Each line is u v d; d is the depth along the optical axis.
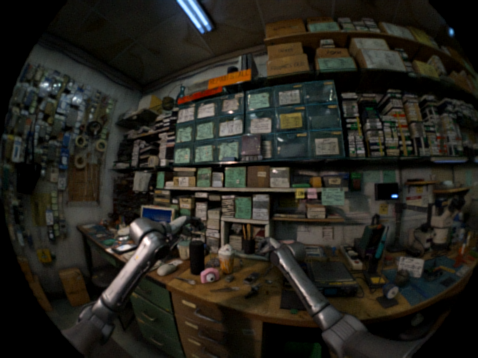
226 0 0.803
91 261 1.044
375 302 0.355
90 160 1.142
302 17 0.926
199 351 0.470
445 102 0.541
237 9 0.890
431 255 0.471
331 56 0.802
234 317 0.446
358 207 0.894
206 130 1.033
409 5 0.378
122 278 0.282
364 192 0.893
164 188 1.105
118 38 0.936
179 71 1.533
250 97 0.954
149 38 1.057
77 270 0.807
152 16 0.831
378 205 0.851
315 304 0.336
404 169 0.807
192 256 0.650
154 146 1.241
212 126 1.021
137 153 1.339
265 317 0.399
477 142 0.455
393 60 0.640
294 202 1.034
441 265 0.343
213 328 0.467
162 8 0.781
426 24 0.428
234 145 0.951
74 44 0.718
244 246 0.865
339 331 0.234
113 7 0.587
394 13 0.571
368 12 0.696
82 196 1.083
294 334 0.829
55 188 0.812
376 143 0.707
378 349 0.106
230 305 0.451
